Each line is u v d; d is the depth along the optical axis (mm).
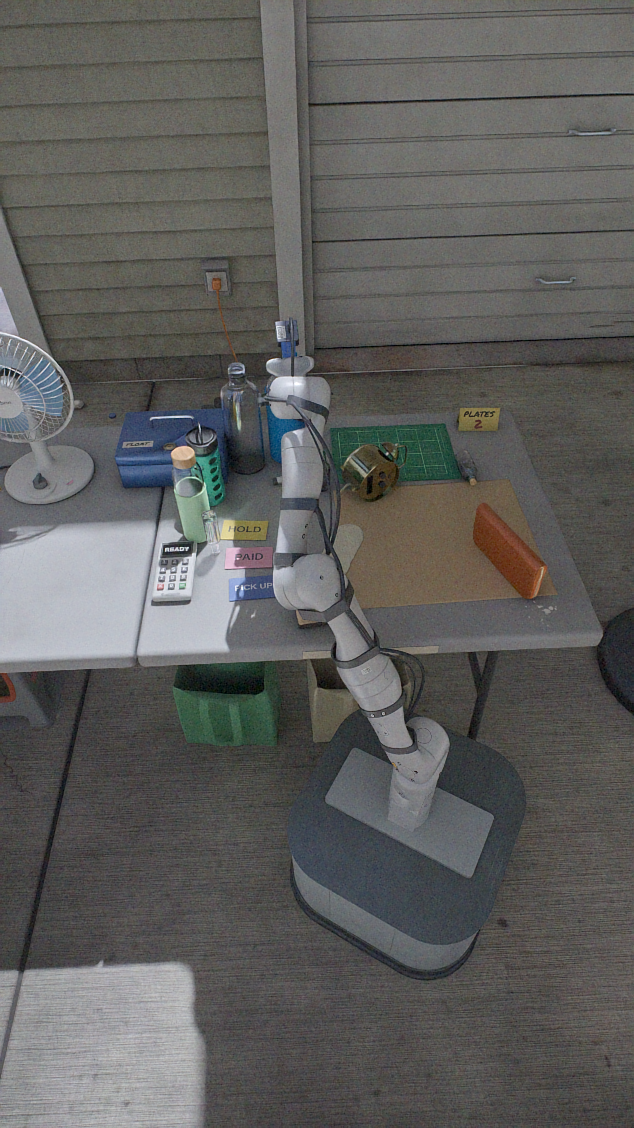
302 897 1593
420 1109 1369
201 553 1436
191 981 1533
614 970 1530
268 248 2821
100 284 2902
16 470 1605
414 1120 1357
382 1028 1464
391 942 1426
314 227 2984
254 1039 1455
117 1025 1478
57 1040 1461
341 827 1469
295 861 1428
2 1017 1492
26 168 2561
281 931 1600
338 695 1730
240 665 1853
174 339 3115
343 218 2961
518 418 2992
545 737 1930
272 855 1721
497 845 1436
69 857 1728
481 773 1547
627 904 1624
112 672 2114
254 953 1569
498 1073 1406
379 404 3089
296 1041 1451
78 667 1278
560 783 1836
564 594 1337
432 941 1313
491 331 3389
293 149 2525
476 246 3074
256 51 2325
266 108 2456
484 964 1544
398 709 1174
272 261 2869
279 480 1574
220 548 1445
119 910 1639
